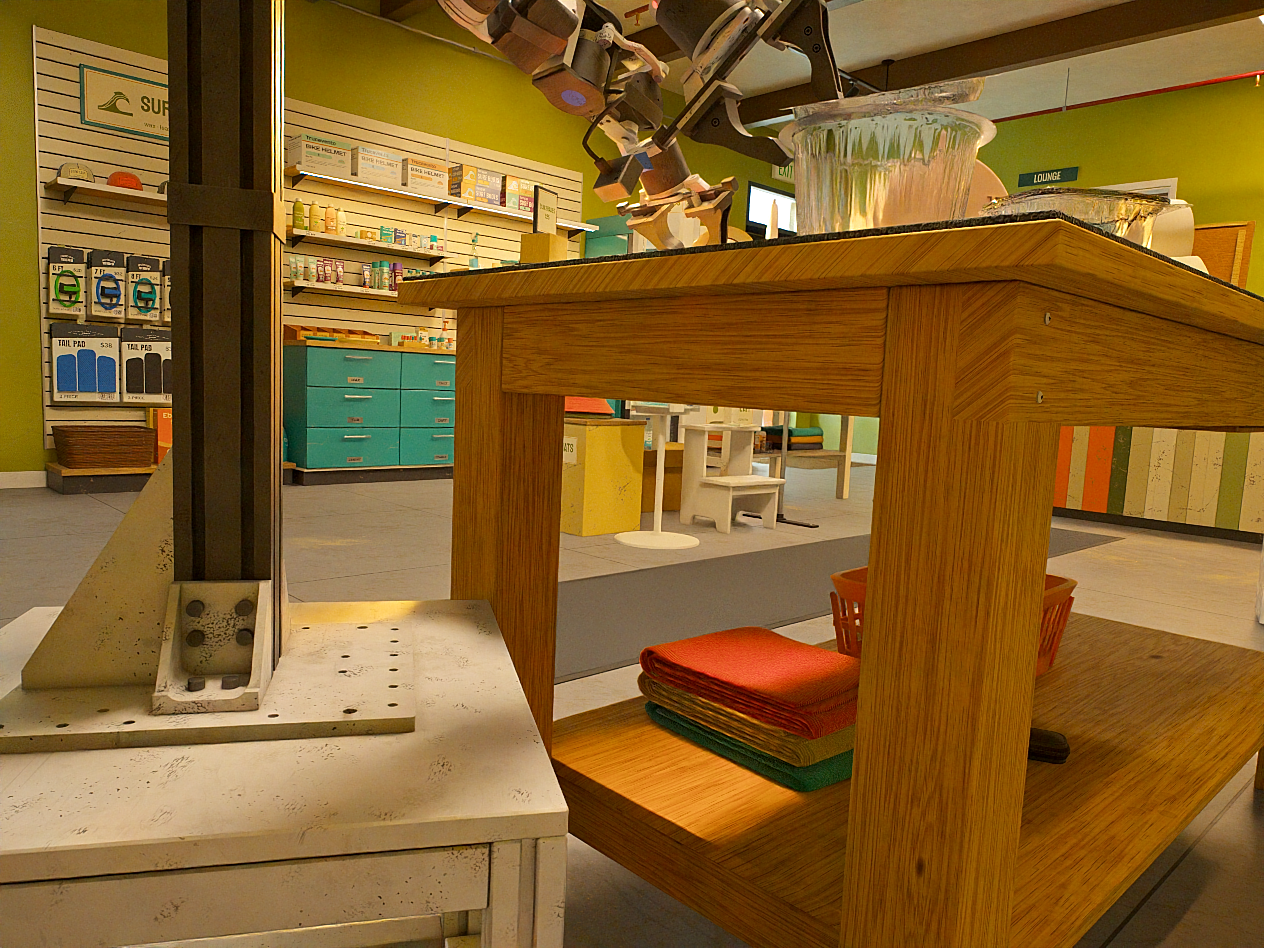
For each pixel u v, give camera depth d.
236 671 0.595
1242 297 0.732
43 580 2.762
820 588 3.138
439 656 0.708
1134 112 7.064
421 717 0.581
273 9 0.567
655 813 0.913
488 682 0.653
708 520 4.627
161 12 4.846
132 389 4.827
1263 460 4.665
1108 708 1.288
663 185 1.005
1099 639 1.662
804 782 0.972
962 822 0.576
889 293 0.598
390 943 0.875
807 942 0.780
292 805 0.457
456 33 6.077
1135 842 0.897
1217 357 0.845
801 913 0.783
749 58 6.674
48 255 4.542
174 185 0.557
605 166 0.957
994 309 0.546
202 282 0.577
